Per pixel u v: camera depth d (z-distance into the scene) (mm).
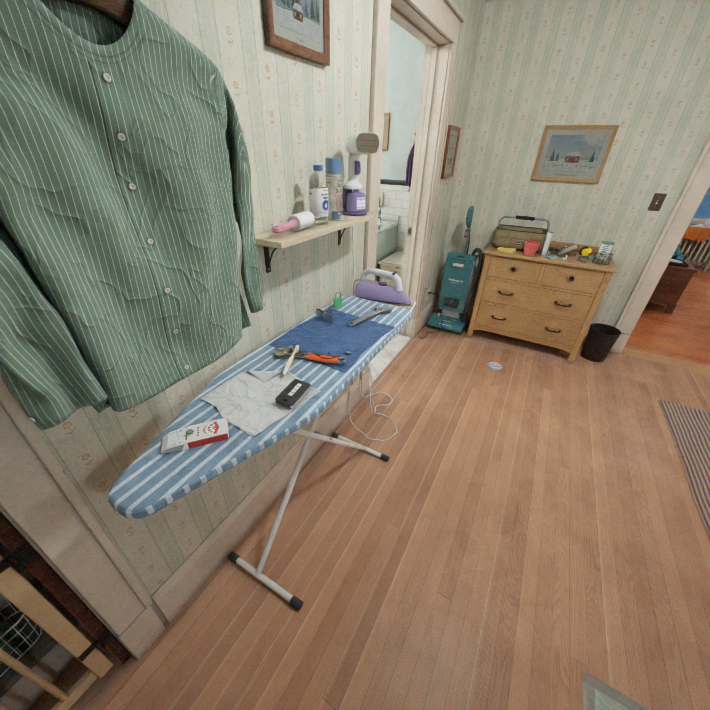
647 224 2437
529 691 1065
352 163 1310
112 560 910
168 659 1112
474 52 2415
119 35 460
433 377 2527
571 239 2704
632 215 2456
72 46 403
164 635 1166
